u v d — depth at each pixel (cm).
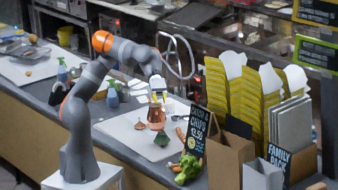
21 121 629.8
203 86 718.0
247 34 682.6
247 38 697.9
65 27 985.8
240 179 414.5
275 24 689.3
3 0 1066.0
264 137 444.3
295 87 463.6
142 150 496.3
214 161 427.0
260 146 447.6
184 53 731.0
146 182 484.8
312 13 422.1
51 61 677.2
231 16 670.2
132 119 544.1
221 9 735.6
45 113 581.1
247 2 713.8
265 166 408.6
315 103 601.4
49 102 586.2
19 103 624.7
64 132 567.1
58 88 588.1
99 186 469.0
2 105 656.3
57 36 1013.5
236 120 448.3
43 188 480.8
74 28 1013.4
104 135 525.7
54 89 584.2
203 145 462.0
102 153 525.0
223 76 458.7
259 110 439.2
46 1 967.7
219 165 424.6
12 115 642.9
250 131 438.1
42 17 1022.1
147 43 809.9
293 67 468.7
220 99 466.5
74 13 915.7
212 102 473.8
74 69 628.7
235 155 411.5
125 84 598.0
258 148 448.6
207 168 433.7
